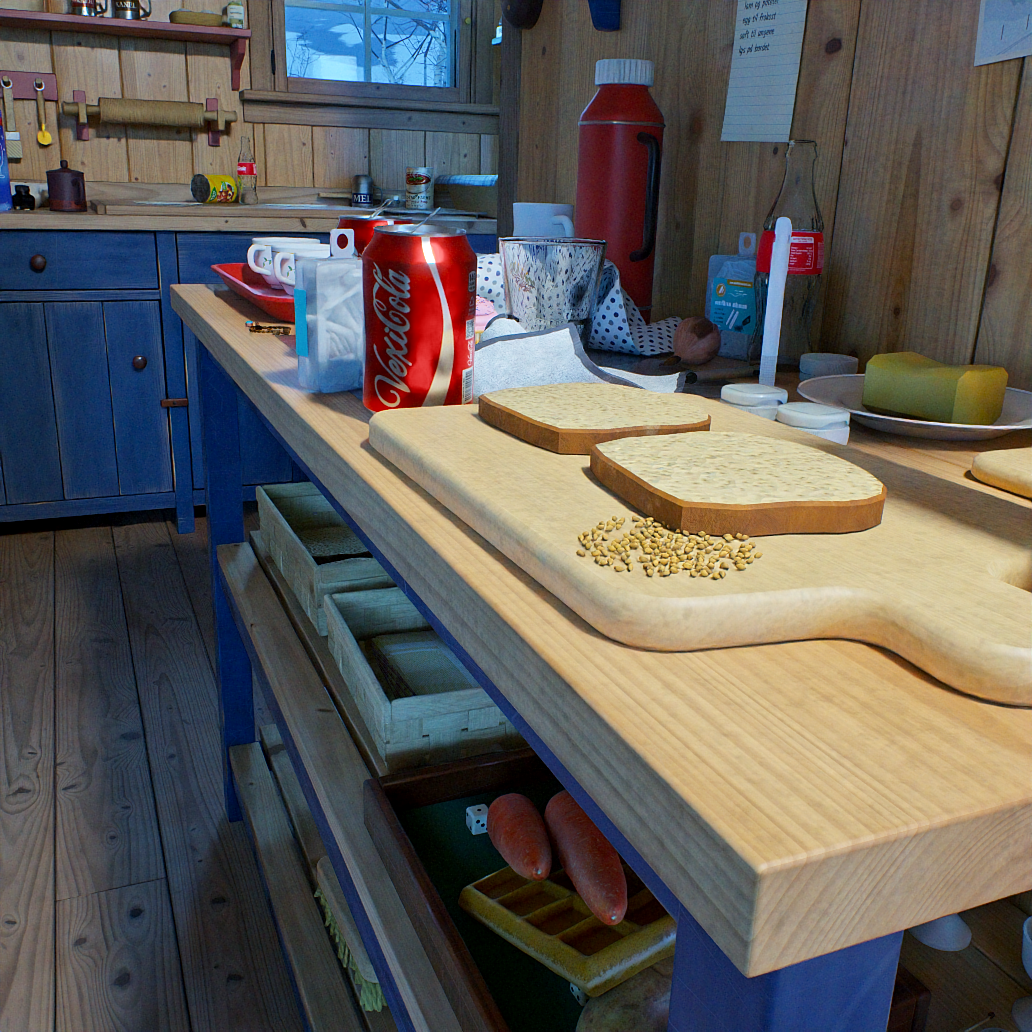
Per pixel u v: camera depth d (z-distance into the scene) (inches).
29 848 57.42
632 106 38.86
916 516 15.81
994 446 23.55
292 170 124.57
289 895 46.61
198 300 46.23
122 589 93.47
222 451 53.60
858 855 9.03
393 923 27.30
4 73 109.63
